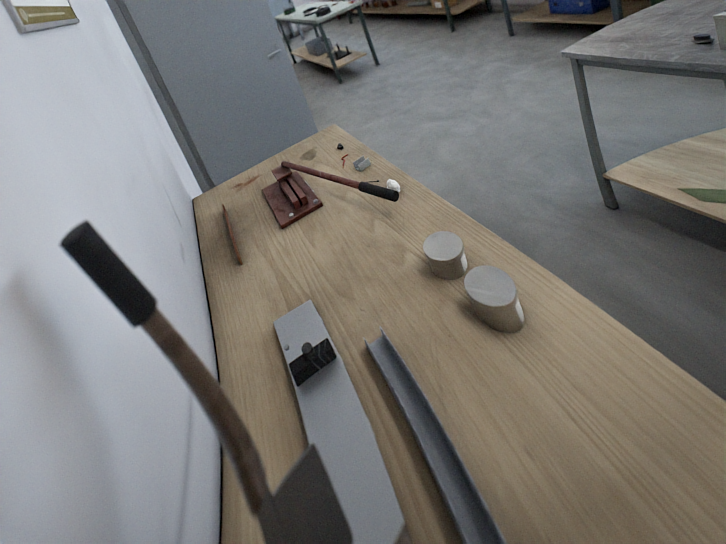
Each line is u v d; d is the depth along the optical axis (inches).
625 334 26.92
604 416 24.61
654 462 23.79
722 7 64.89
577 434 24.22
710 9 65.17
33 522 14.08
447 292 31.55
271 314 35.86
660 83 103.60
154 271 28.83
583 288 63.24
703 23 61.73
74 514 15.43
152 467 19.84
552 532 22.72
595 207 74.74
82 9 46.40
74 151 24.55
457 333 28.47
